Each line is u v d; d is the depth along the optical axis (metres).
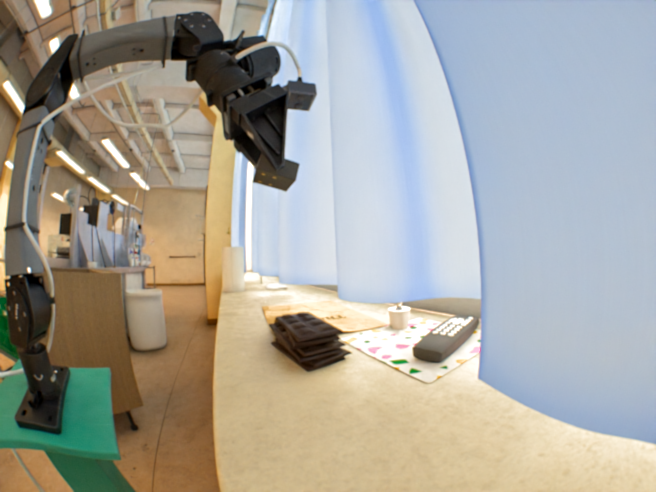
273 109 0.252
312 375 0.255
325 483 0.094
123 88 2.242
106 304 0.725
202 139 5.969
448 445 0.116
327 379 0.244
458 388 0.192
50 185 3.110
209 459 0.643
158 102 3.860
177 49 0.231
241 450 0.120
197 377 1.427
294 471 0.105
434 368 0.244
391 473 0.100
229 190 3.310
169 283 7.679
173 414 0.911
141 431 0.655
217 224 3.173
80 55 0.107
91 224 1.704
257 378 0.242
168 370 1.441
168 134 5.204
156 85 2.834
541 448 0.072
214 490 0.459
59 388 0.085
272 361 0.295
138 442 0.561
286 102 0.245
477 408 0.151
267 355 0.315
